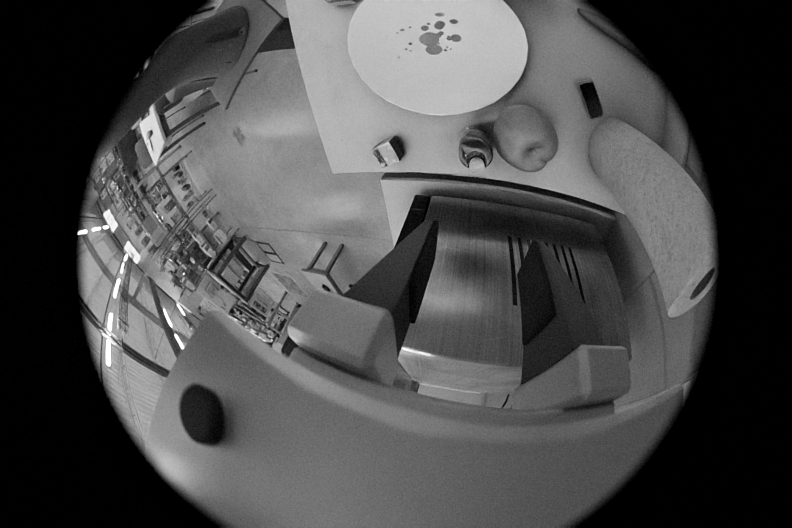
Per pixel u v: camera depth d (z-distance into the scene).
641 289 0.155
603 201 0.197
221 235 2.368
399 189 0.386
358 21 0.107
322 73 0.184
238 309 5.774
